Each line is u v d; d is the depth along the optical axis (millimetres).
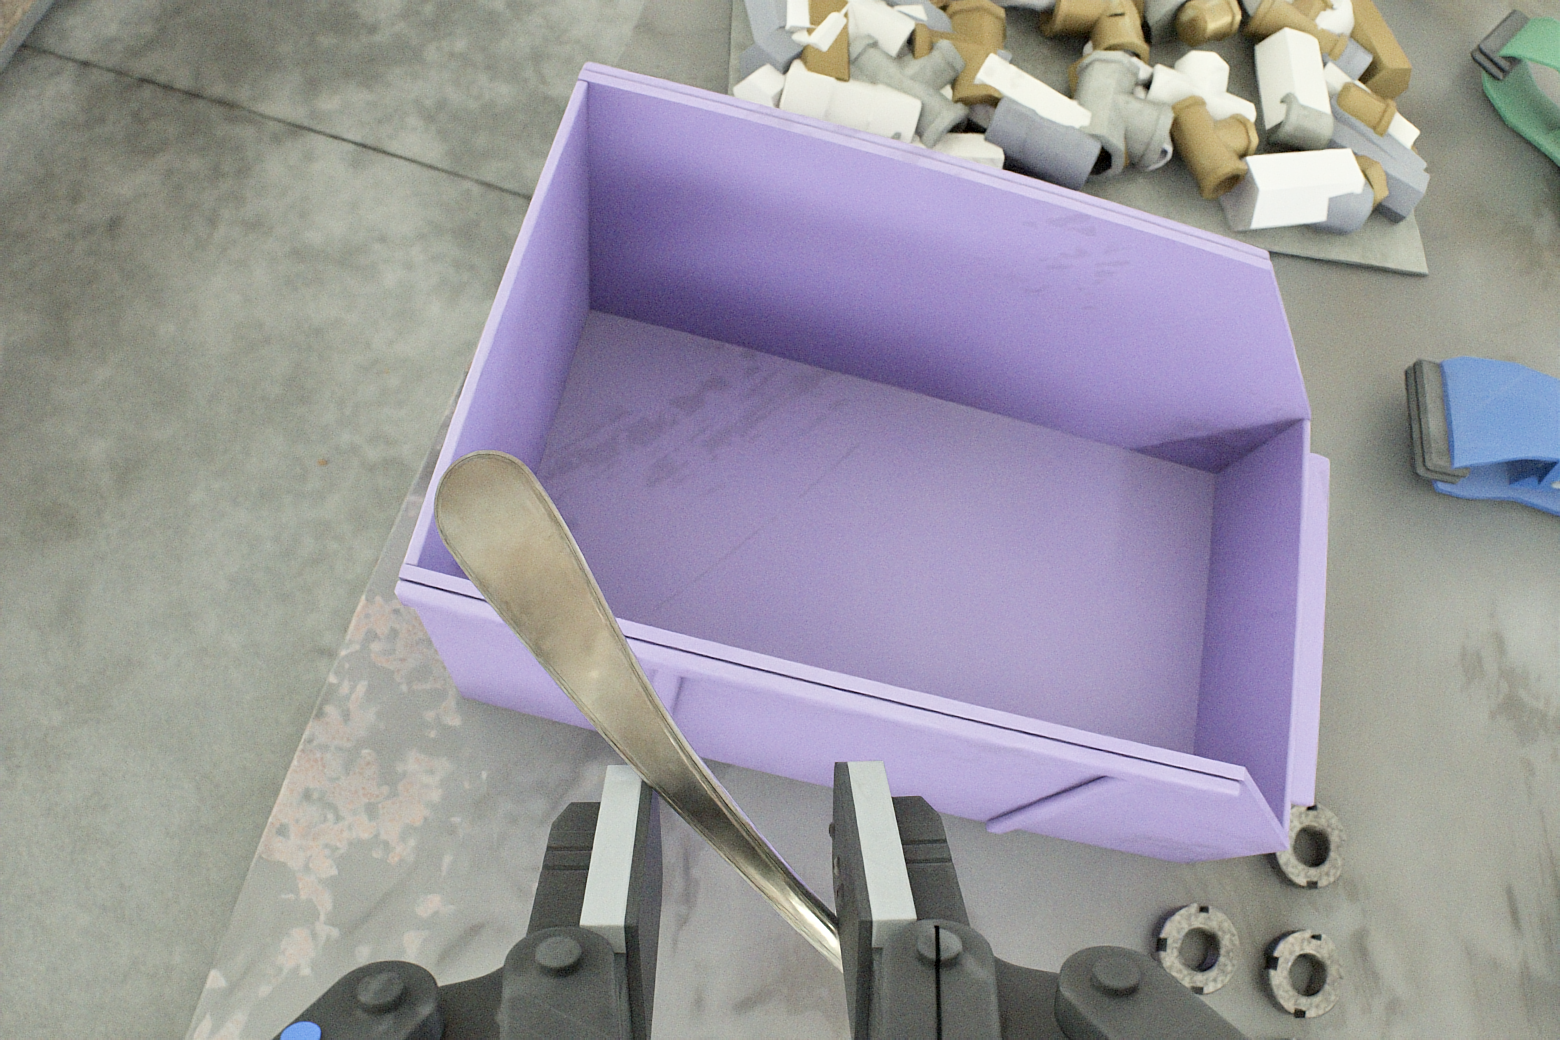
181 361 1259
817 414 402
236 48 1414
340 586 1201
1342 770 389
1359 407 443
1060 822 343
